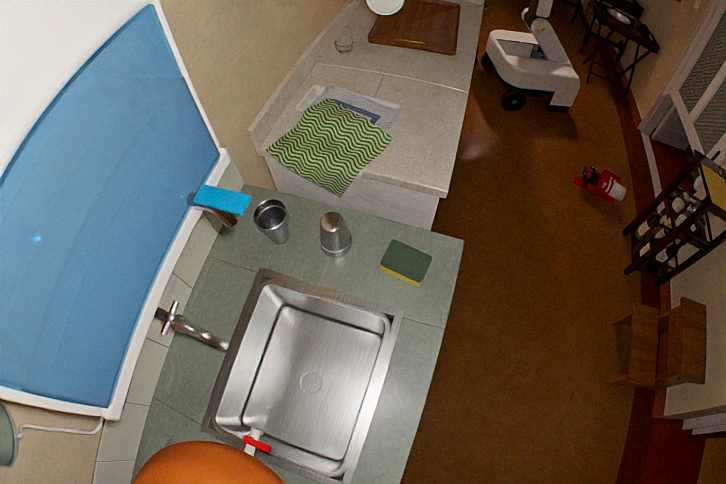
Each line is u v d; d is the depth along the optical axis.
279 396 0.806
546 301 1.628
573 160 2.011
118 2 0.161
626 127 2.197
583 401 1.407
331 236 0.721
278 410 0.791
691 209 1.229
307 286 0.757
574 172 1.969
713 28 1.018
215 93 0.636
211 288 0.755
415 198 0.891
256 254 0.790
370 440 0.626
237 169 0.816
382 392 0.667
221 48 0.592
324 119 0.867
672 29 1.498
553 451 1.315
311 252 0.792
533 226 1.803
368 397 0.661
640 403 1.368
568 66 1.890
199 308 0.734
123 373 0.299
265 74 0.797
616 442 1.295
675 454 1.200
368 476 0.594
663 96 1.809
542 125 2.132
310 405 0.798
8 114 0.111
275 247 0.797
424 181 0.823
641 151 2.096
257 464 0.437
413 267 0.742
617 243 1.763
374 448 0.619
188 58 0.514
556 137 2.091
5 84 0.100
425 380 0.676
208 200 0.333
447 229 1.792
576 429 1.351
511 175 1.942
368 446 0.621
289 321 0.886
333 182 0.880
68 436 0.376
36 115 0.137
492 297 1.641
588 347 1.520
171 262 0.362
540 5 1.554
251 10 0.626
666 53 1.646
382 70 1.002
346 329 0.879
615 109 2.282
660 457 1.213
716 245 1.129
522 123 2.130
